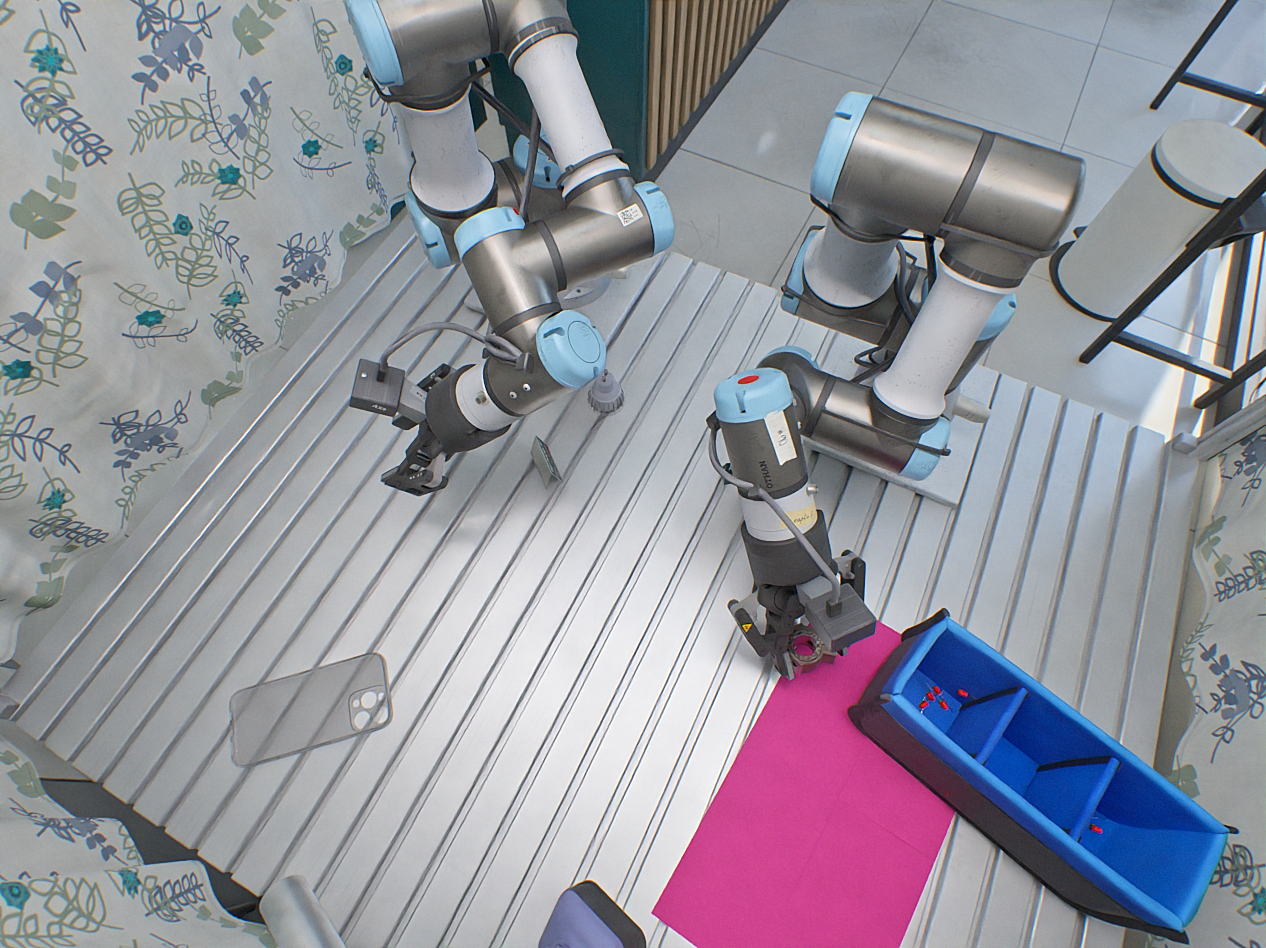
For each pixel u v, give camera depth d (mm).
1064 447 820
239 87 704
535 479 812
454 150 640
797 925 610
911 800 653
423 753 679
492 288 547
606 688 705
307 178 852
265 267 854
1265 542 667
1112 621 726
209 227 748
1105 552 773
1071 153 2084
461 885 628
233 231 790
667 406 854
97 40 578
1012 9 2423
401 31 512
